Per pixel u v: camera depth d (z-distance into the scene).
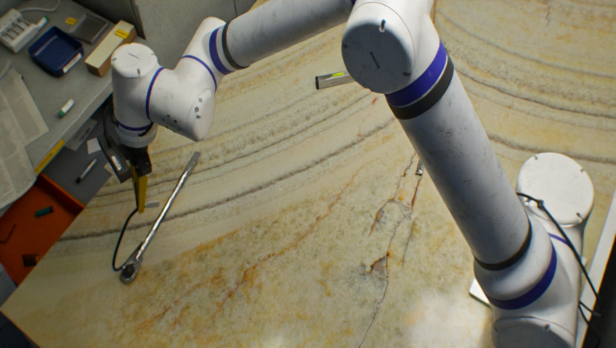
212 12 2.130
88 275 1.622
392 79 0.925
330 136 1.816
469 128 1.002
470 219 1.075
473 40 1.987
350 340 1.463
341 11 1.109
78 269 1.635
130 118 1.341
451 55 1.959
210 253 1.627
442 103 0.965
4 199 1.560
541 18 2.015
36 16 1.952
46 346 1.522
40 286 1.616
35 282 1.624
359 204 1.674
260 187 1.734
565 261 1.212
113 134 2.183
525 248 1.112
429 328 1.464
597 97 1.813
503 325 1.187
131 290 1.587
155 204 1.579
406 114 0.978
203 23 1.406
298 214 1.672
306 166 1.762
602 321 2.233
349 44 0.916
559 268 1.157
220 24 1.397
